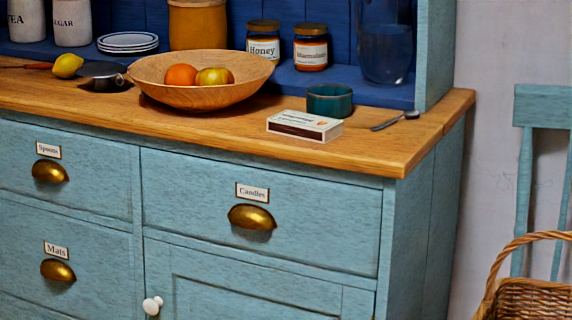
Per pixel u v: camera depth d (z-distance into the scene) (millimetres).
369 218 1442
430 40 1592
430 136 1487
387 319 1464
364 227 1451
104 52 2132
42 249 1934
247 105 1733
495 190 1753
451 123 1592
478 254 1799
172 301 1741
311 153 1466
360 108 1668
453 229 1790
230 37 2069
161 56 1859
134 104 1781
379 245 1446
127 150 1735
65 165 1840
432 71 1621
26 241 1960
